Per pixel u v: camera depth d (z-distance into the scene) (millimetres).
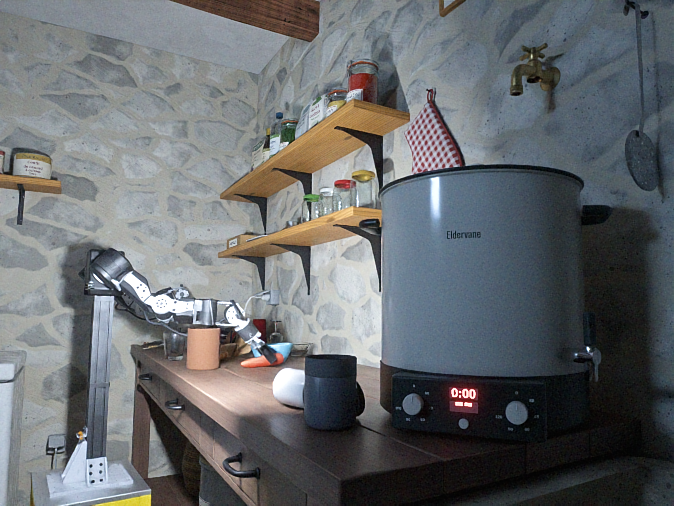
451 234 736
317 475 579
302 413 869
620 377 874
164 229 2482
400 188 813
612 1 929
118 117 2418
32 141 2219
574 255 755
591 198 948
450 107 1332
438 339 730
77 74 2340
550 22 1056
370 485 552
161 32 2387
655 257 834
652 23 859
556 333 712
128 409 2320
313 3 2120
